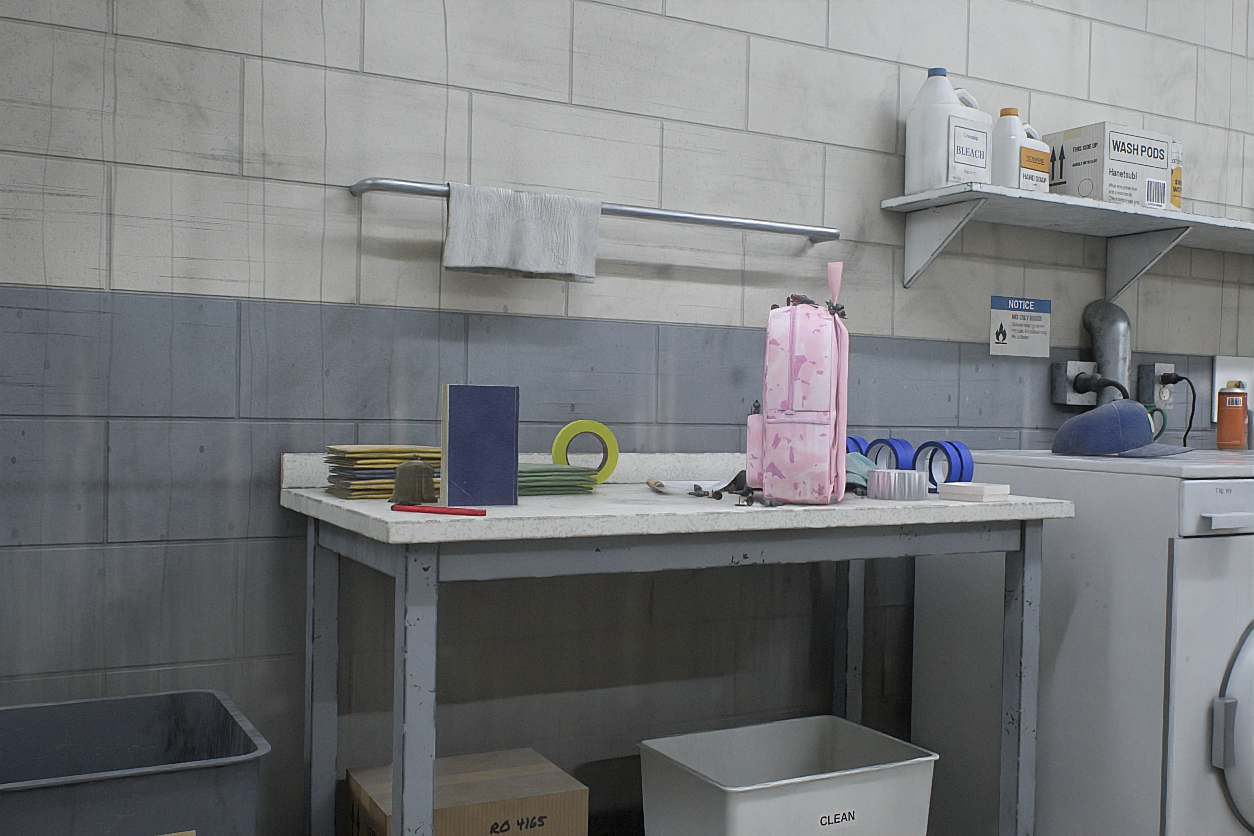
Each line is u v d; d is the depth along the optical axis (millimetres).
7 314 1863
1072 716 2253
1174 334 3172
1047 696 2305
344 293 2114
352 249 2118
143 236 1954
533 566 1683
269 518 2063
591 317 2347
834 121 2617
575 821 1988
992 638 2430
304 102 2071
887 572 2725
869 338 2681
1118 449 2383
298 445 2083
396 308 2159
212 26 1995
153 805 1543
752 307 2528
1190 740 2089
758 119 2521
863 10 2646
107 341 1932
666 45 2410
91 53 1909
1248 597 2155
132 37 1937
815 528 1918
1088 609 2223
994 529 2105
